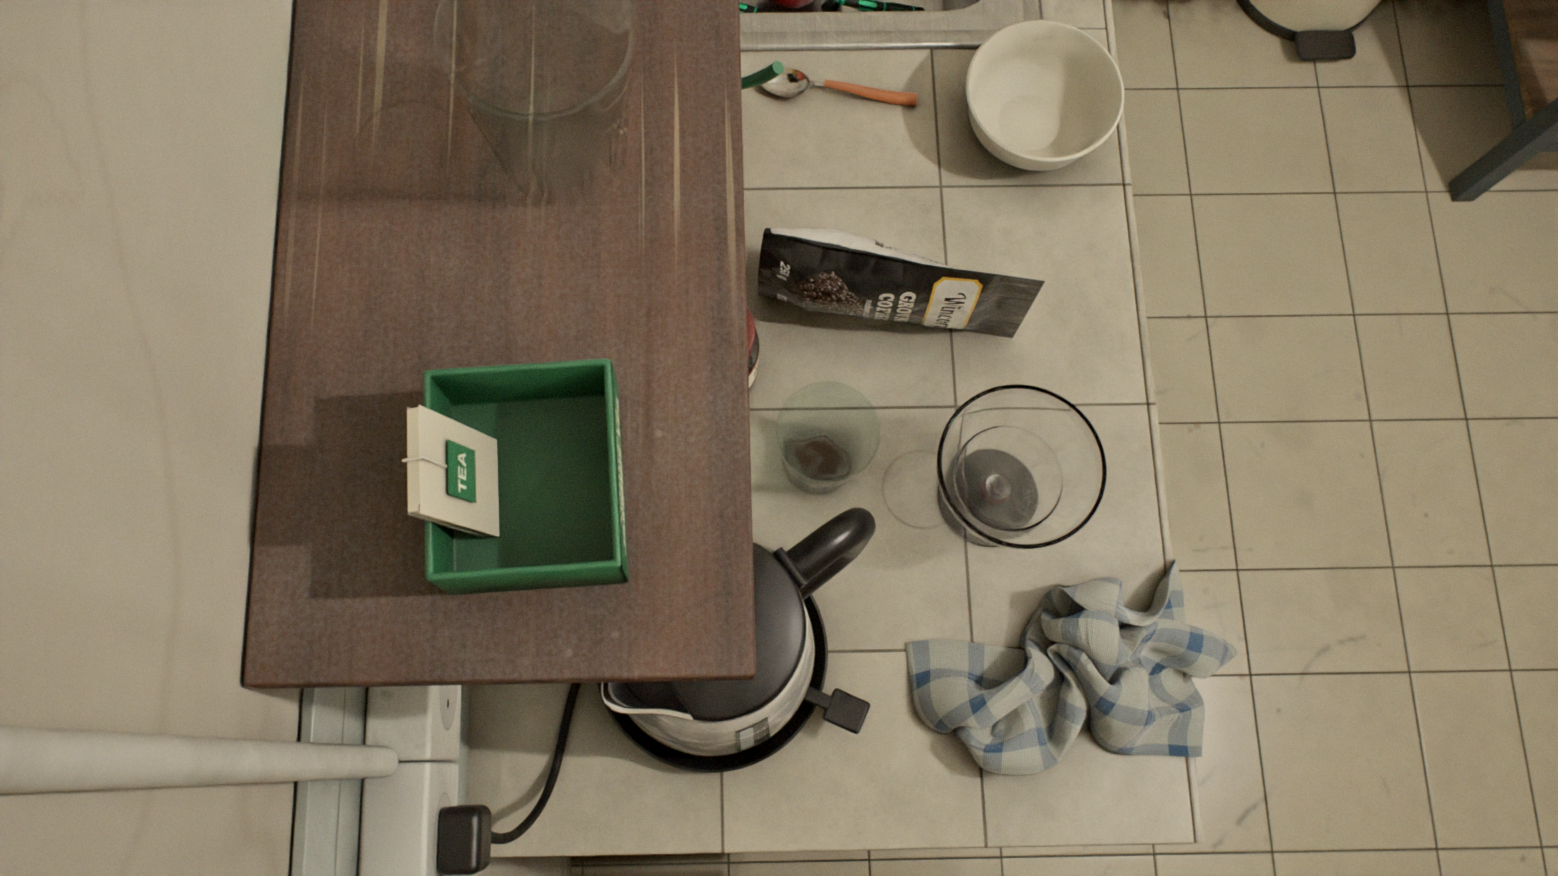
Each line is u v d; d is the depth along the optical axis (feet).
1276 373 6.717
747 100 3.848
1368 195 6.987
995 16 3.919
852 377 3.625
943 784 3.340
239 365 1.801
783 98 3.851
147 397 1.501
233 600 1.765
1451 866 6.088
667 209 1.963
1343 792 6.171
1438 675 6.319
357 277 1.929
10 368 1.204
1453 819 6.143
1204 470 6.578
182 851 1.582
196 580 1.638
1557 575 6.454
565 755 3.350
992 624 3.449
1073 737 3.253
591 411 1.868
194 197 1.649
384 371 1.891
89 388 1.359
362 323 1.910
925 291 3.339
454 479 1.693
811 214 3.754
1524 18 6.437
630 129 1.997
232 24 1.793
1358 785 6.180
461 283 1.928
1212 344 6.755
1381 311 6.813
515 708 3.380
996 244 3.735
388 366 1.893
